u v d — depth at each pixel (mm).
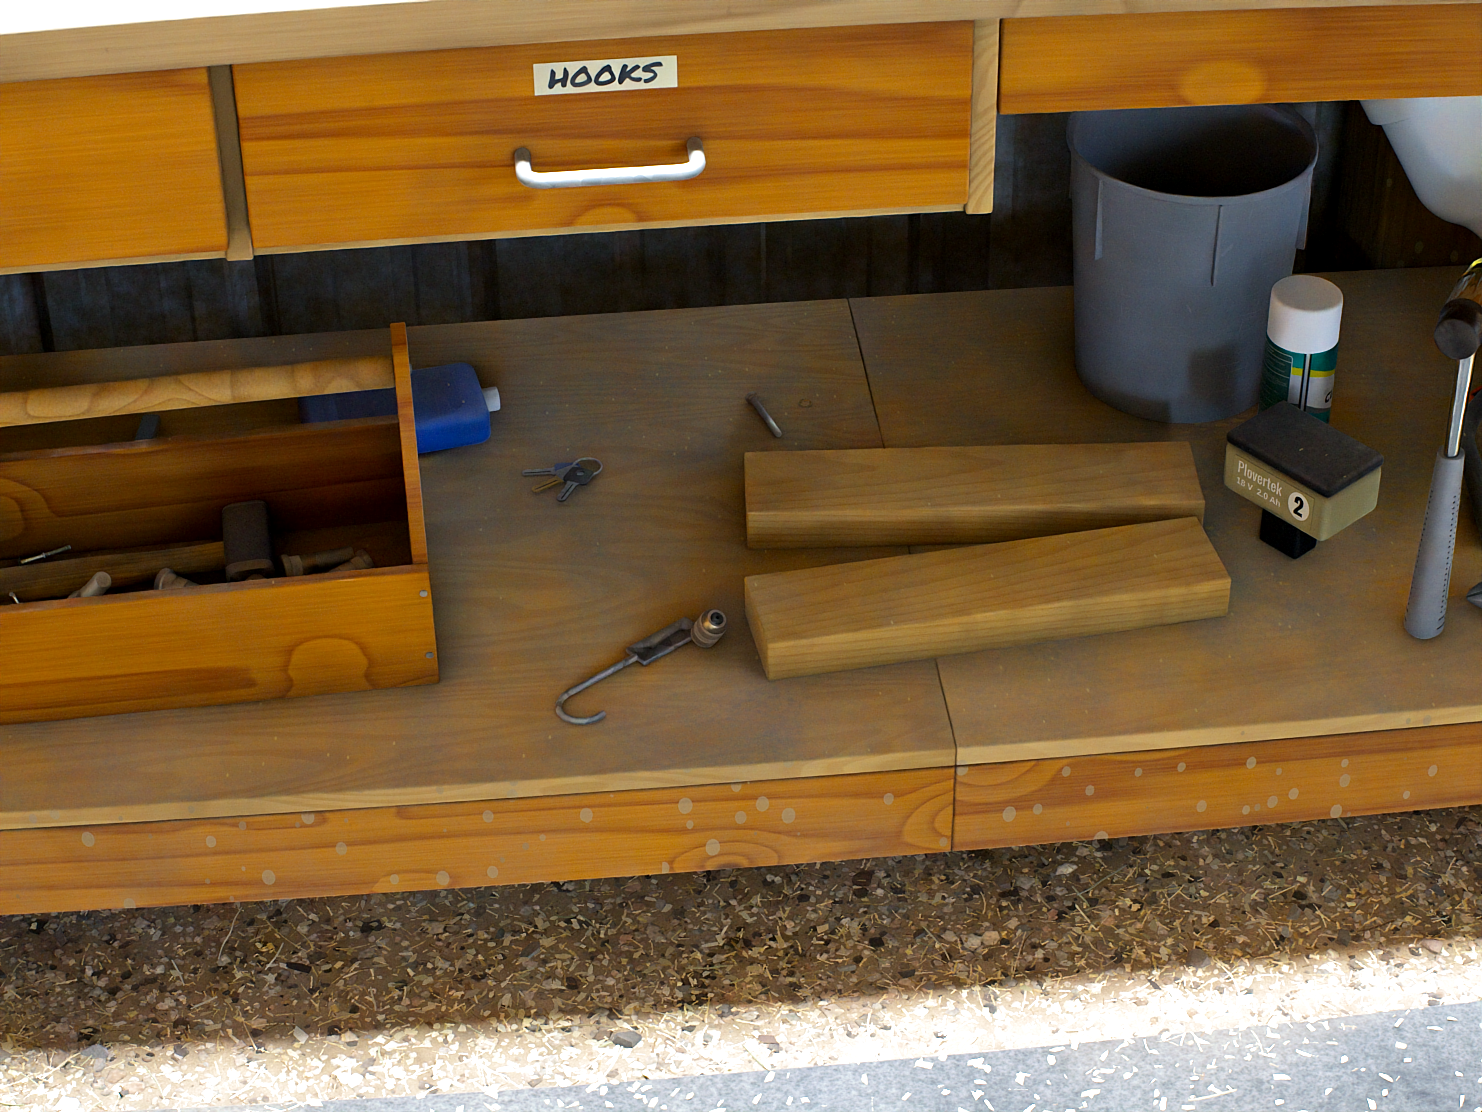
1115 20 1819
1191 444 2493
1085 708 2207
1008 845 2237
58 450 2312
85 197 1798
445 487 2453
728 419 2532
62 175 1787
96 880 2167
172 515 2358
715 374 2590
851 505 2360
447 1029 2268
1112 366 2512
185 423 2538
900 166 1846
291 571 2312
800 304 2685
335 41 1731
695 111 1808
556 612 2312
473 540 2391
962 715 2202
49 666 2172
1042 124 2816
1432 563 2222
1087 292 2498
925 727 2191
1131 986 2298
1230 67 1847
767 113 1814
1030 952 2331
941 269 2914
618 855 2202
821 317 2666
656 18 1745
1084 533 2325
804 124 1821
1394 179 2680
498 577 2350
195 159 1791
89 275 2812
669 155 1825
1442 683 2224
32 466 2308
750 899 2386
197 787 2142
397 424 2340
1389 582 2330
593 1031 2266
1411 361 2599
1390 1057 2221
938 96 1818
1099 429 2513
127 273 2811
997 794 2203
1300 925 2350
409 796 2146
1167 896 2382
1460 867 2401
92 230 1813
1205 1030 2253
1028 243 2896
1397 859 2412
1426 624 2254
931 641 2247
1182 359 2473
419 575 2175
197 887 2181
